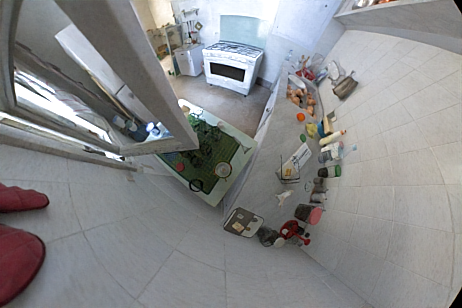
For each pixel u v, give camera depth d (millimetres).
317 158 524
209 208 641
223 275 116
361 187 151
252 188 495
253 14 509
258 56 939
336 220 211
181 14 649
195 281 81
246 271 140
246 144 734
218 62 1204
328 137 455
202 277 96
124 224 121
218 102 1758
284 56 971
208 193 644
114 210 129
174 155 717
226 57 1043
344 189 252
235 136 752
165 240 167
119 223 111
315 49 530
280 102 653
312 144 555
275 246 294
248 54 946
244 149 724
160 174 756
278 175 488
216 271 125
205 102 1766
